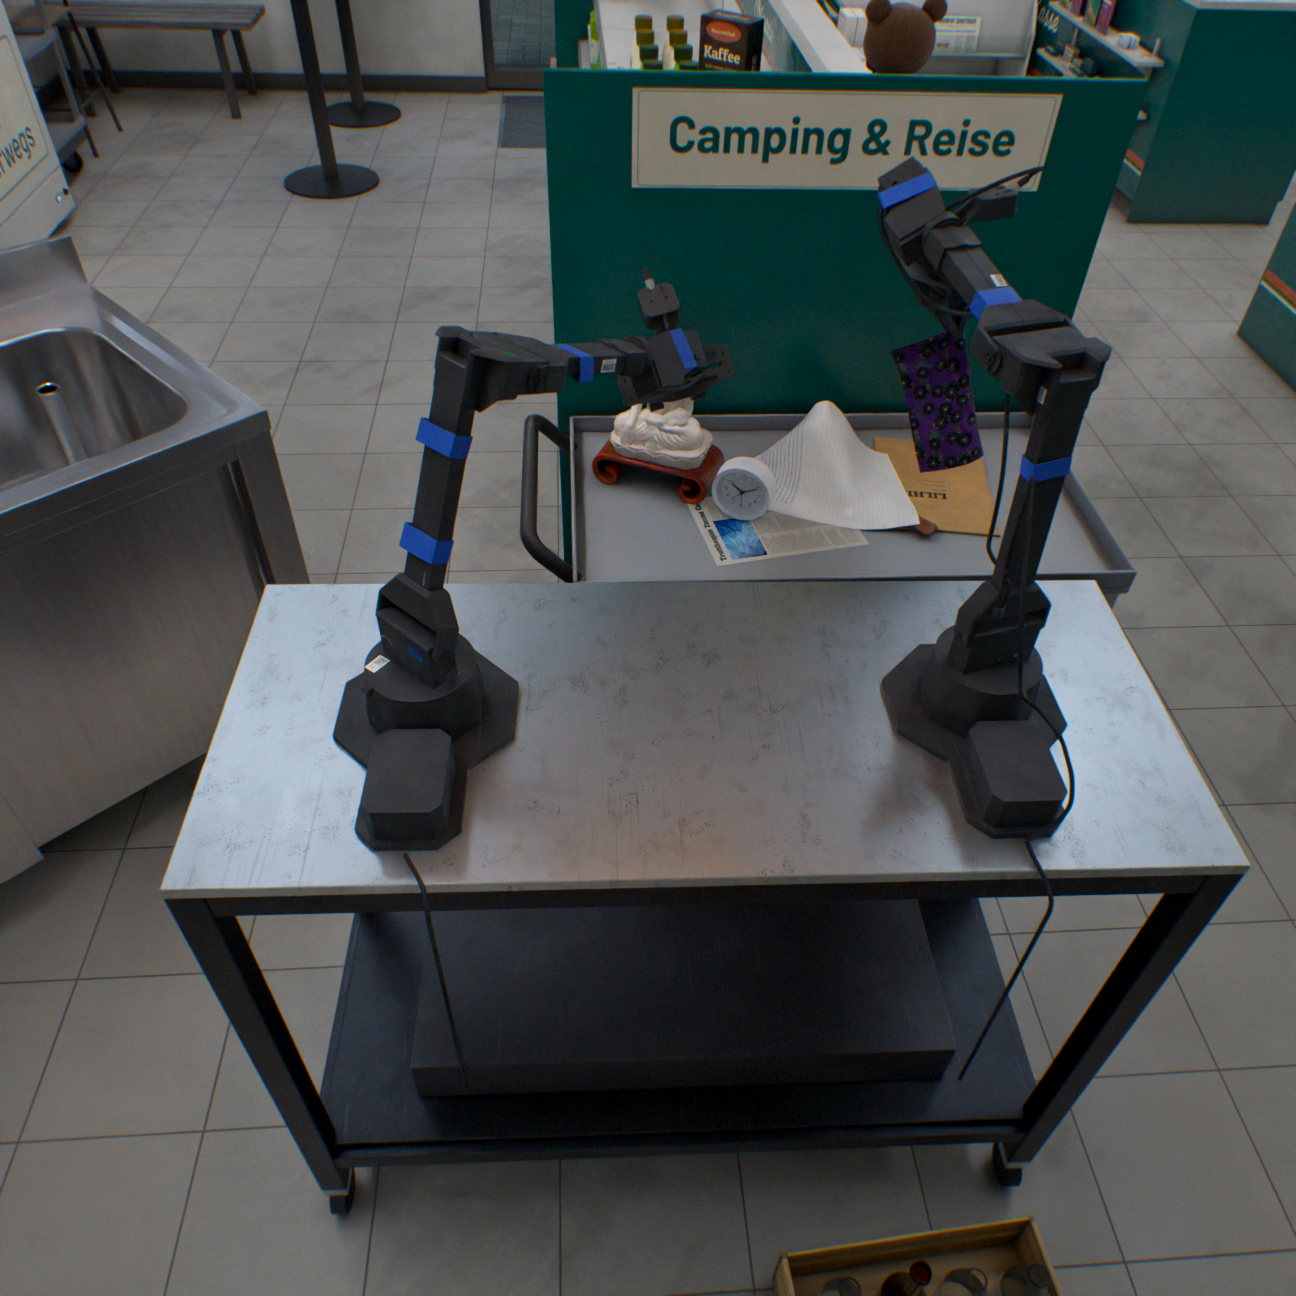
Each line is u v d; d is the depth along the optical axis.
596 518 1.567
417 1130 1.557
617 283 1.585
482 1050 1.545
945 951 1.802
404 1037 1.661
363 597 1.362
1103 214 1.563
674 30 1.718
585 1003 1.603
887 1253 1.606
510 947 1.669
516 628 1.328
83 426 2.150
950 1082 1.635
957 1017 1.714
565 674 1.271
